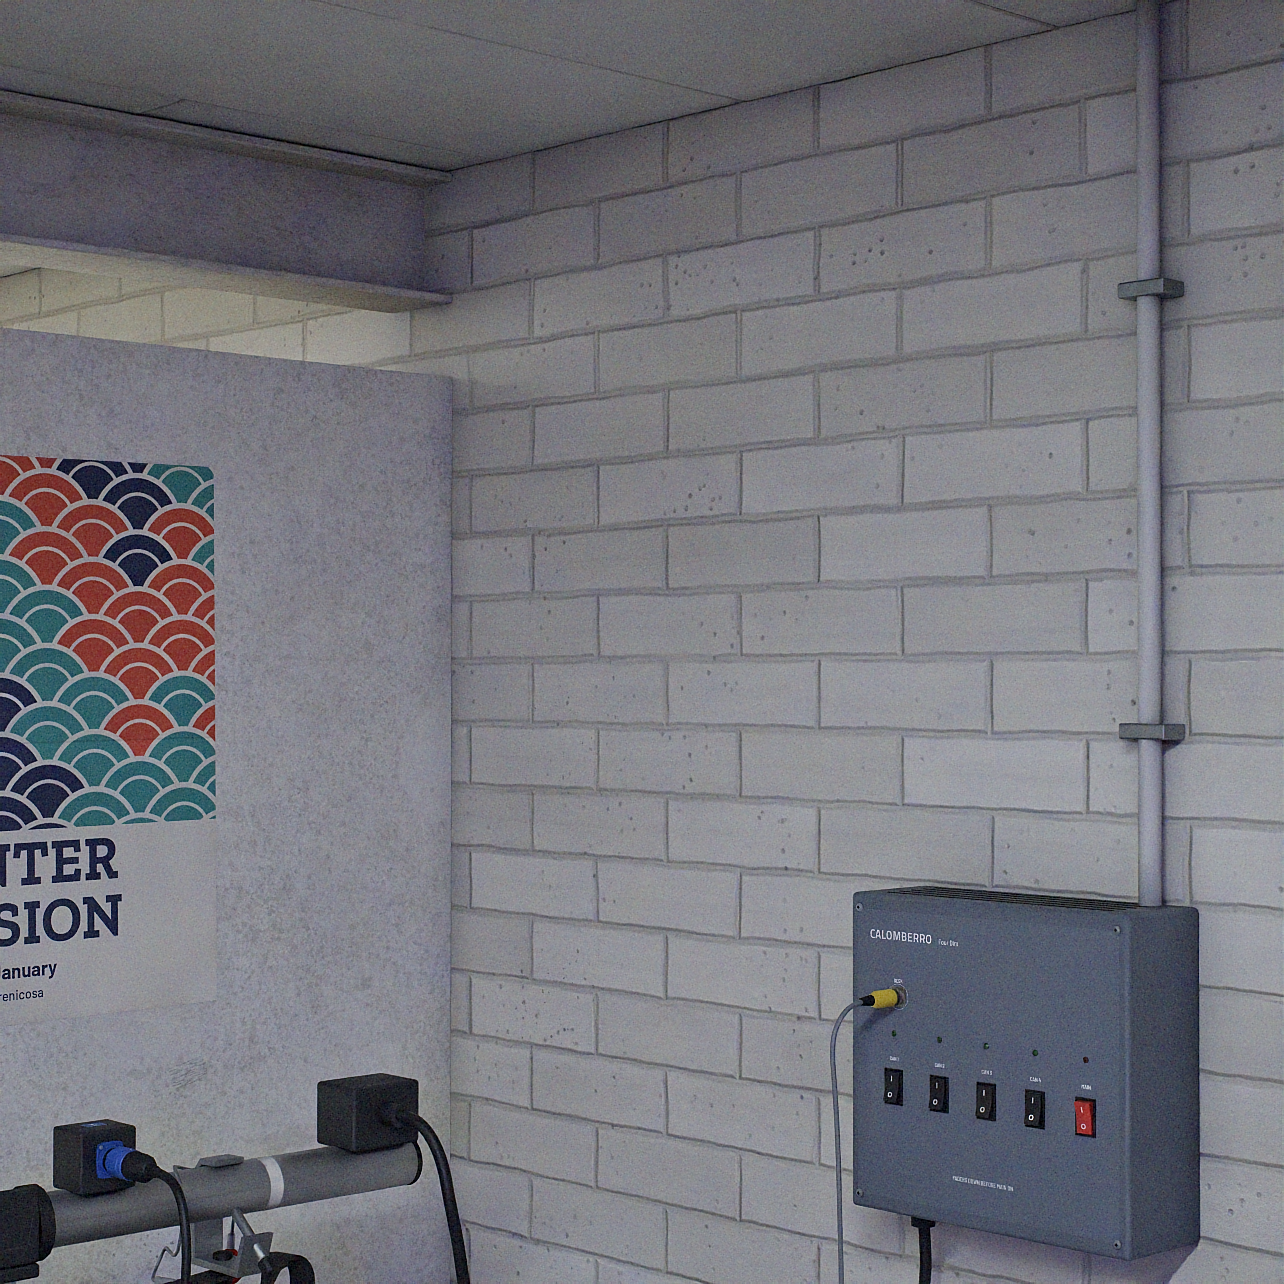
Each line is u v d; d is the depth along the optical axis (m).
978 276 2.389
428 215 3.012
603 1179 2.761
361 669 2.874
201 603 2.721
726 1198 2.621
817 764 2.534
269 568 2.786
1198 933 2.194
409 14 2.274
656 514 2.713
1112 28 2.278
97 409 2.634
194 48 2.400
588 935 2.784
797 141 2.566
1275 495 2.147
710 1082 2.640
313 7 2.253
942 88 2.425
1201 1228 2.191
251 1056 2.761
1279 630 2.142
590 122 2.717
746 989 2.603
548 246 2.850
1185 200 2.218
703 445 2.661
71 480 2.610
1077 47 2.307
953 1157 2.255
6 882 2.552
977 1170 2.235
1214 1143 2.183
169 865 2.688
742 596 2.615
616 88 2.561
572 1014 2.802
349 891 2.858
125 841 2.650
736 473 2.624
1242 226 2.174
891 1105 2.310
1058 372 2.318
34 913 2.574
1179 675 2.216
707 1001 2.645
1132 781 2.251
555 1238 2.818
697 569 2.665
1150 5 2.214
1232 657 2.176
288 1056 2.795
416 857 2.927
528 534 2.869
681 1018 2.674
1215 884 2.186
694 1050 2.658
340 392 2.857
